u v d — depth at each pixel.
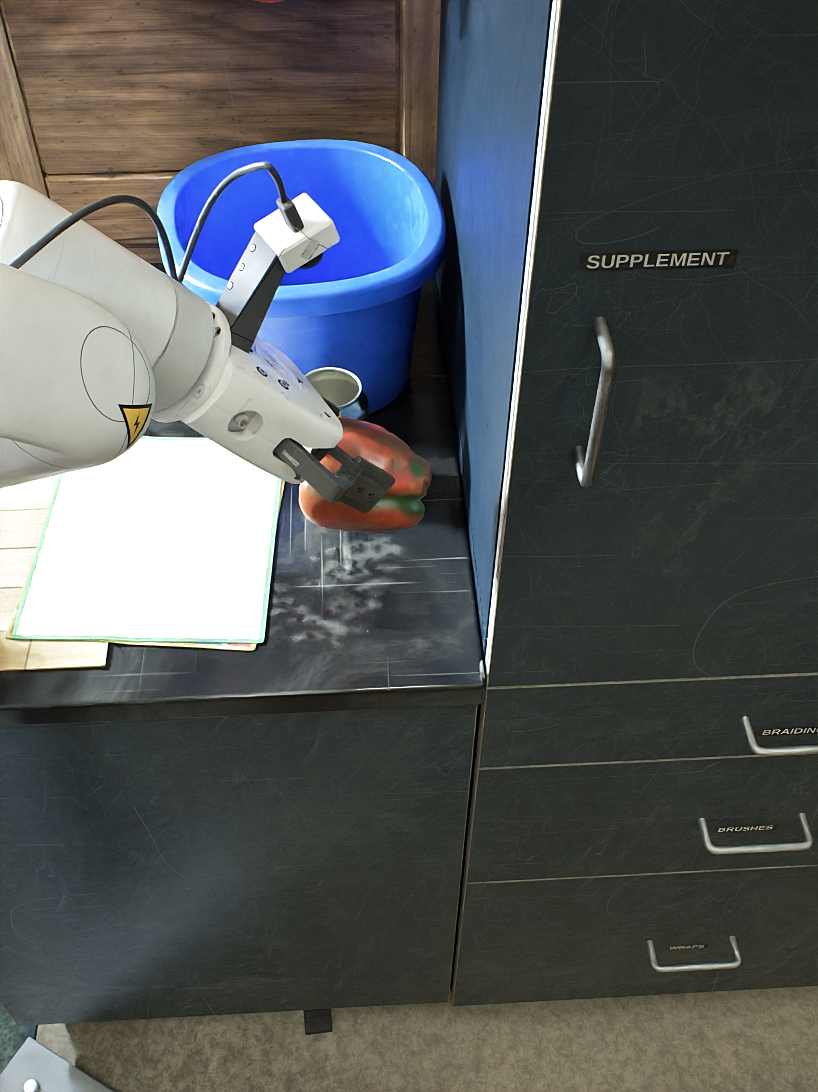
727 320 0.653
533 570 0.814
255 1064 1.535
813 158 0.577
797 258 0.623
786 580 0.840
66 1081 1.507
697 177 0.582
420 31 1.112
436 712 0.959
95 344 0.485
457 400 1.074
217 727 0.957
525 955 1.365
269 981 1.397
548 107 0.550
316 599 0.961
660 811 1.105
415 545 1.003
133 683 0.902
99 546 0.992
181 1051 1.545
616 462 0.736
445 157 1.102
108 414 0.489
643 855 1.177
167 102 1.152
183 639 0.927
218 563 0.983
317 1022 1.561
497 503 0.799
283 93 1.152
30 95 1.138
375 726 0.970
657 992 1.489
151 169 1.207
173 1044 1.551
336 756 1.004
